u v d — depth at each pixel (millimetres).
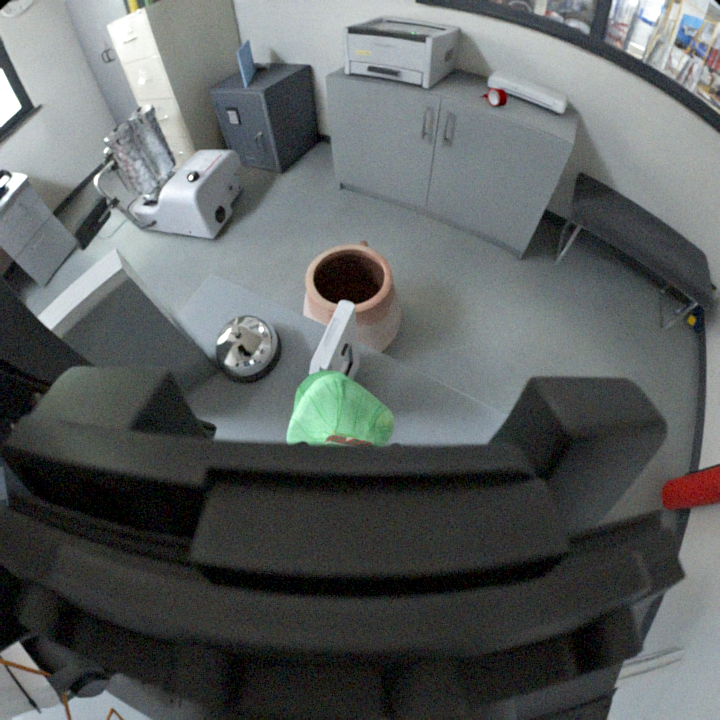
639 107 906
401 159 1476
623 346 1461
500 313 1539
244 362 385
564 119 1074
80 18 948
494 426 388
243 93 1469
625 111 973
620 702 670
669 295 1591
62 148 1772
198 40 1261
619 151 1167
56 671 125
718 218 1013
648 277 1627
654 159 1065
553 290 1590
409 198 1676
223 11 1220
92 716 207
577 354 1450
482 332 1502
